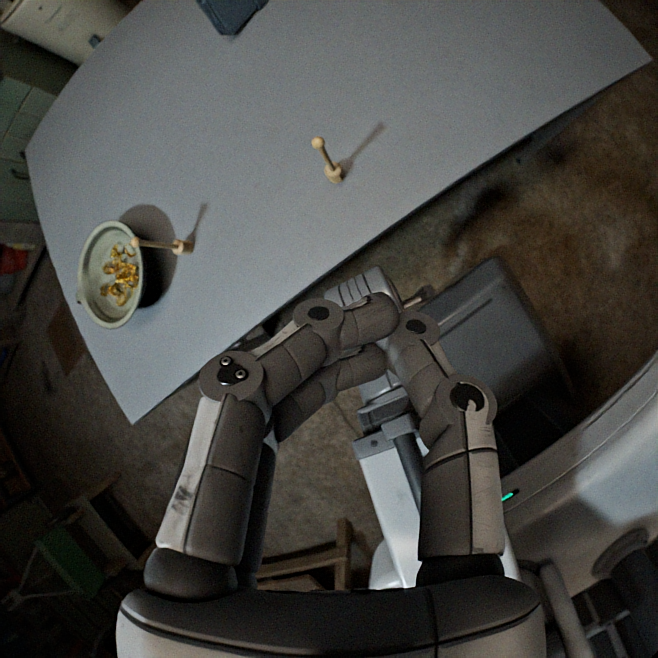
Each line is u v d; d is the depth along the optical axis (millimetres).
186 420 1301
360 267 1059
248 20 338
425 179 336
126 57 386
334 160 352
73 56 630
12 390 1748
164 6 356
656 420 175
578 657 82
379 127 336
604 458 198
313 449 1192
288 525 1285
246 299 399
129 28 377
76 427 1536
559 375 730
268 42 340
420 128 326
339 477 1190
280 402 98
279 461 1233
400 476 200
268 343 90
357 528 1216
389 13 301
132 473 1465
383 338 106
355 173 350
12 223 917
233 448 62
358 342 101
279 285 388
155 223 412
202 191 391
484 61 290
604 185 821
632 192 789
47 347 1497
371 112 334
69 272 468
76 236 454
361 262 1056
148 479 1439
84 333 477
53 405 1574
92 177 430
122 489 1523
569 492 204
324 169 356
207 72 364
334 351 99
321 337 92
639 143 733
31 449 1818
